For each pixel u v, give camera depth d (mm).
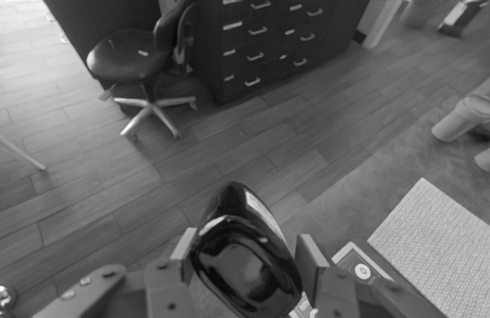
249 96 1735
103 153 1371
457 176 375
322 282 98
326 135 1587
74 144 1389
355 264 274
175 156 1400
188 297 70
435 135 419
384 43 2310
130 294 85
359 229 313
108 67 1054
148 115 1437
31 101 1541
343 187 347
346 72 1999
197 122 1558
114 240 1117
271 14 1223
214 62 1347
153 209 1213
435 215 330
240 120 1598
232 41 1200
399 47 2290
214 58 1322
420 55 2238
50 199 1199
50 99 1564
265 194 1312
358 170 366
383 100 1837
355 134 1615
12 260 1042
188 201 1253
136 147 1412
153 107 1425
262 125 1589
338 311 69
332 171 1432
